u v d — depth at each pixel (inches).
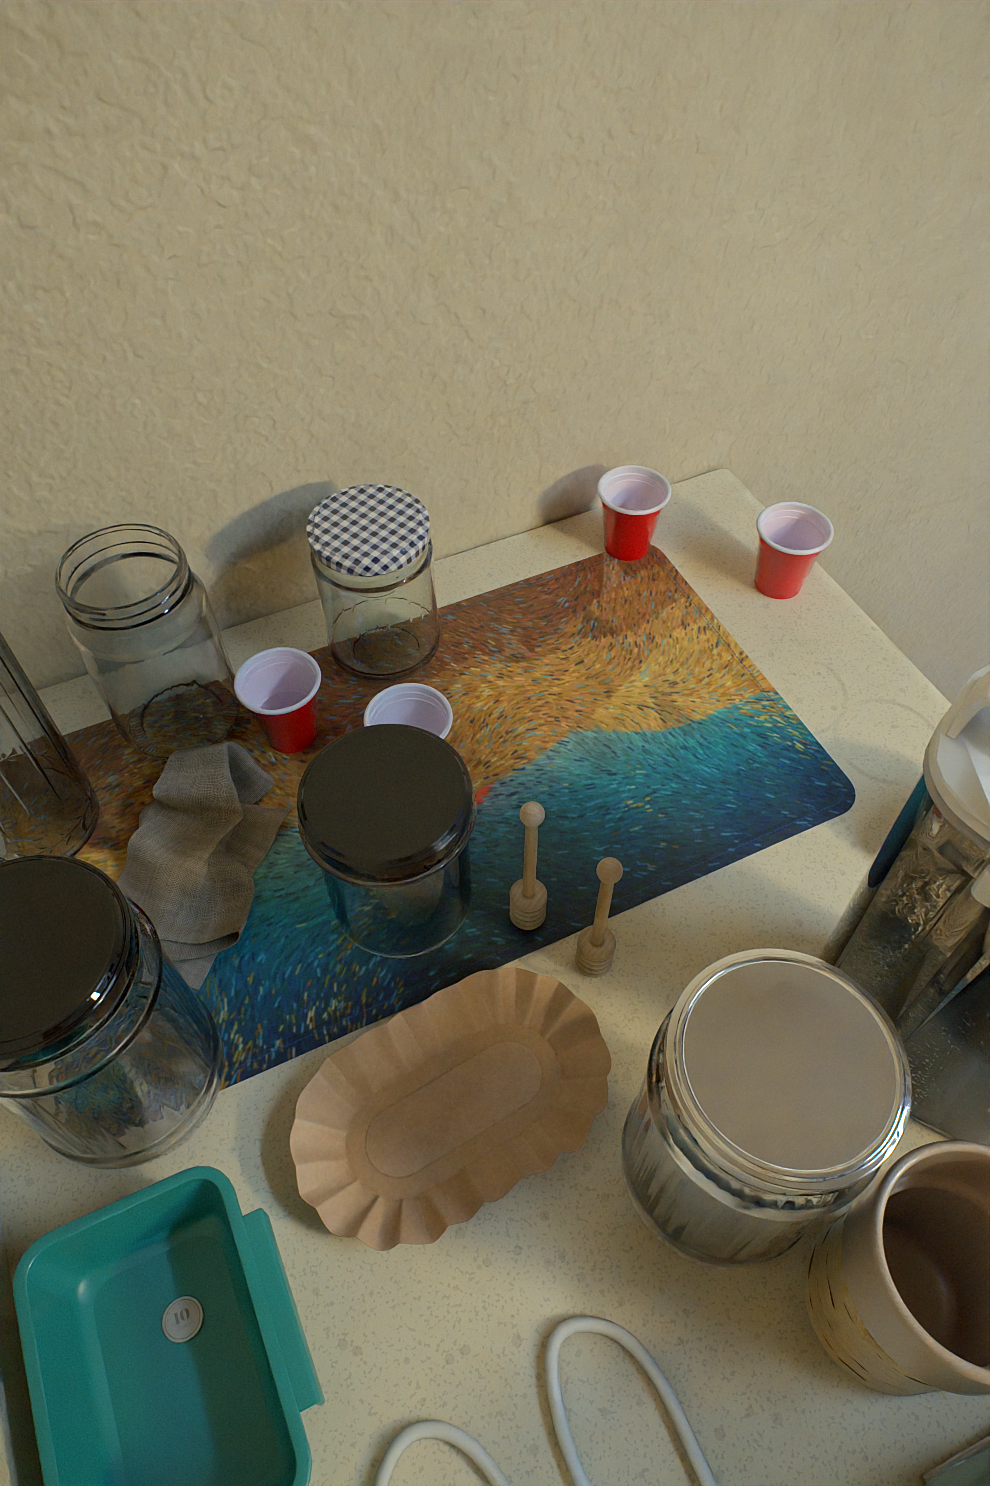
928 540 40.44
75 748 24.80
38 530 22.69
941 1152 14.71
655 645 26.81
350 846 18.09
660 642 26.88
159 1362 16.97
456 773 19.03
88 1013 14.25
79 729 25.21
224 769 22.54
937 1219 16.89
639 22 20.11
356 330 22.44
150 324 20.33
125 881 22.37
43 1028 14.04
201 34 17.05
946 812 13.54
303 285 21.13
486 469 27.22
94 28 16.36
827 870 22.78
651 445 29.33
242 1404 16.62
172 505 23.74
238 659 26.59
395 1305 17.61
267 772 24.36
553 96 20.46
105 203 18.33
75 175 17.79
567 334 25.05
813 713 25.49
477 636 27.01
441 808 18.57
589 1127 18.72
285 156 19.08
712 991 14.38
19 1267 16.40
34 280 18.78
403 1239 17.58
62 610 24.60
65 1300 17.21
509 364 24.96
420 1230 17.88
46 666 25.67
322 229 20.42
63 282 19.02
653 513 27.21
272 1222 18.41
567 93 20.54
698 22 20.63
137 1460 16.17
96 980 14.47
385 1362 17.10
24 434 20.89
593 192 22.46
